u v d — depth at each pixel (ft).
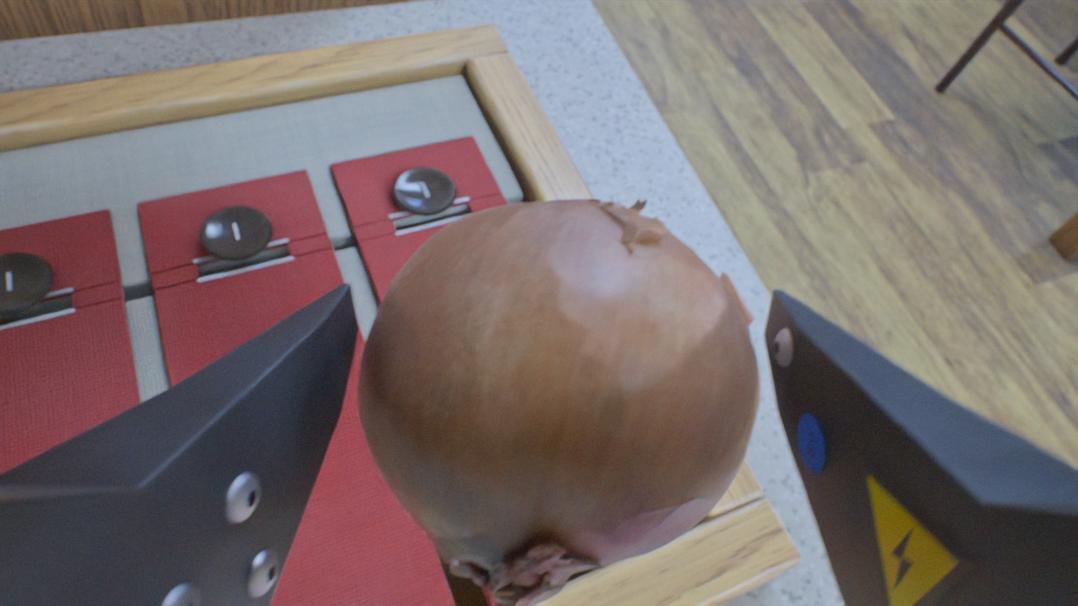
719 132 5.081
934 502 0.263
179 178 1.018
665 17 5.735
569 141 1.274
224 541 0.294
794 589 0.899
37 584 0.203
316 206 1.013
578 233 0.382
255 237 0.951
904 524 0.281
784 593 0.895
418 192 1.033
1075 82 6.074
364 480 0.810
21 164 0.992
